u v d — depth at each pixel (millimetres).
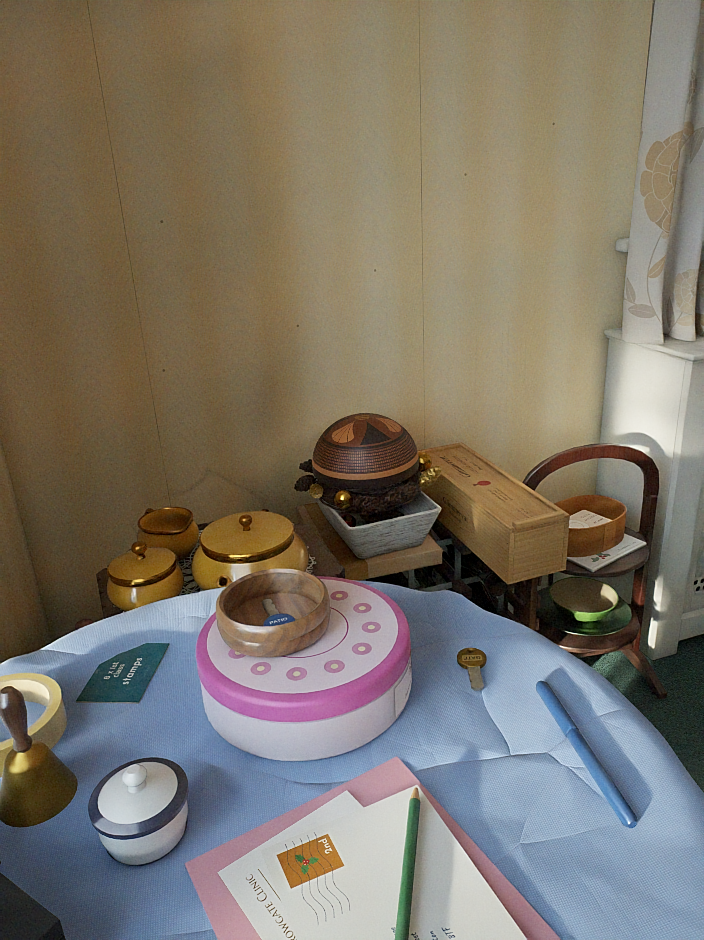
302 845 461
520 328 1492
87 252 1180
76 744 561
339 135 1243
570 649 1435
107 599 996
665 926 403
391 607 609
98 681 628
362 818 479
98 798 463
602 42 1335
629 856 448
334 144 1246
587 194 1434
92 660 655
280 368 1355
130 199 1173
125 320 1236
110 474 1322
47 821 495
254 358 1333
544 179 1393
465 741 543
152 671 636
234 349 1315
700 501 1513
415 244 1355
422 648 649
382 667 538
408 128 1276
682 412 1398
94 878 453
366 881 437
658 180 1315
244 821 487
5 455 1251
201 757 542
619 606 1531
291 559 960
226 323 1293
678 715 1456
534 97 1330
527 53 1298
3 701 476
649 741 528
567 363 1560
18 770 490
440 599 706
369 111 1245
